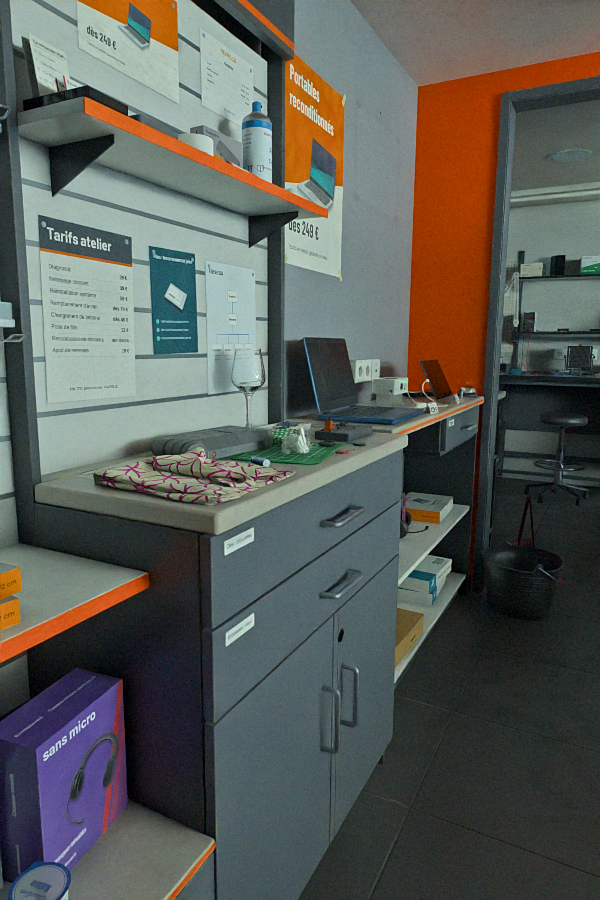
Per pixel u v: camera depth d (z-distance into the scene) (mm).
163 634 858
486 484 2693
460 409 2229
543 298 4867
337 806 1300
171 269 1248
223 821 885
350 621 1275
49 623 705
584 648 2276
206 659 830
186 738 867
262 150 1319
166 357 1259
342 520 1101
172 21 1189
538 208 4789
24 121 865
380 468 1361
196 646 832
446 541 2754
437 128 2580
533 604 2479
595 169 3795
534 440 5056
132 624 884
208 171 1097
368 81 2128
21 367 915
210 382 1400
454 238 2613
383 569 1440
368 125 2161
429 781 1578
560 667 2141
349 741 1332
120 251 1119
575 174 3909
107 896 777
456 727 1802
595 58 2281
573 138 3229
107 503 872
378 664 1468
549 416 4339
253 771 953
